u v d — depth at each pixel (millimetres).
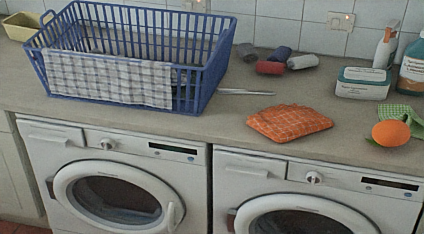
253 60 2319
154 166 2189
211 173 2218
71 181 2308
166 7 2403
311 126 1977
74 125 2136
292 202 2078
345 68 2151
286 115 2015
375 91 2104
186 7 2363
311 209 2069
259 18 2333
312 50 2376
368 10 2199
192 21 2419
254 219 2205
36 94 2163
